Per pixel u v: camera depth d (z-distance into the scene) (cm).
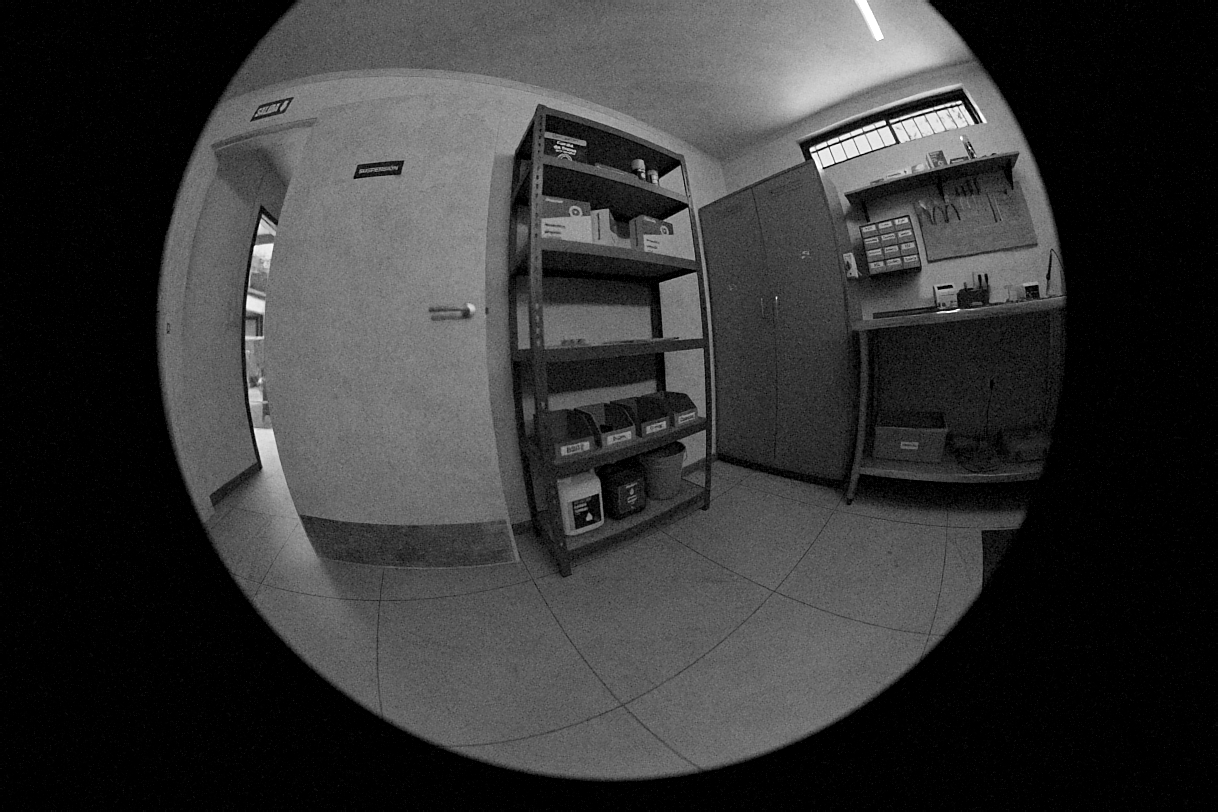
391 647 26.9
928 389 91.0
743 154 193.5
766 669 27.3
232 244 65.5
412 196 80.9
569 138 104.8
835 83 96.0
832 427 111.7
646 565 84.7
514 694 25.3
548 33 86.9
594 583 75.8
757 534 91.4
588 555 92.9
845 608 36.2
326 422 62.5
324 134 60.5
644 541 100.9
